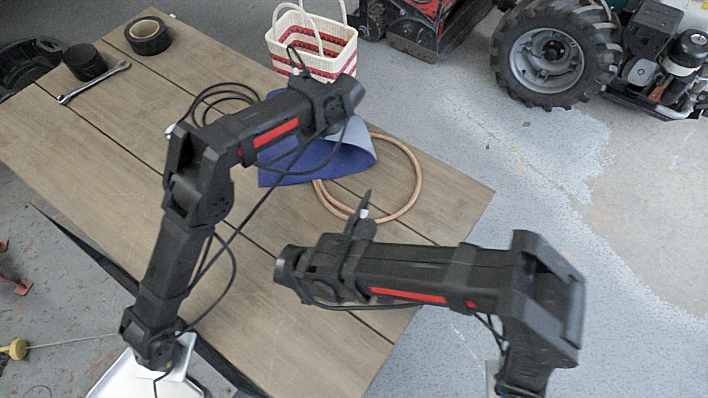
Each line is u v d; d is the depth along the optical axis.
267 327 0.766
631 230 1.734
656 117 1.923
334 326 0.765
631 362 1.470
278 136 0.608
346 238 0.486
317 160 0.939
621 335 1.518
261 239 0.858
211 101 1.061
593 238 1.719
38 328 1.053
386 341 0.749
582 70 1.770
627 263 1.660
